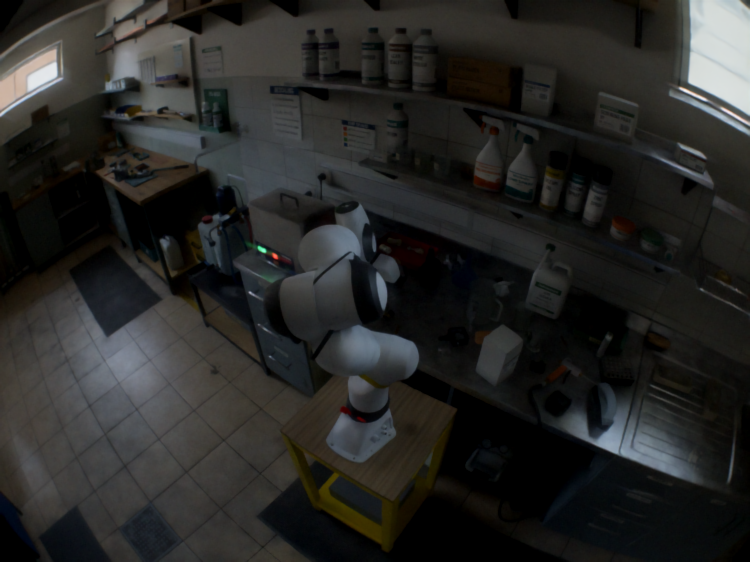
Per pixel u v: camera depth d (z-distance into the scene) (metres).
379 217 1.903
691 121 0.874
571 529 1.282
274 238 1.550
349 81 1.459
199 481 1.658
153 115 2.681
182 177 2.597
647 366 1.197
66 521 1.175
